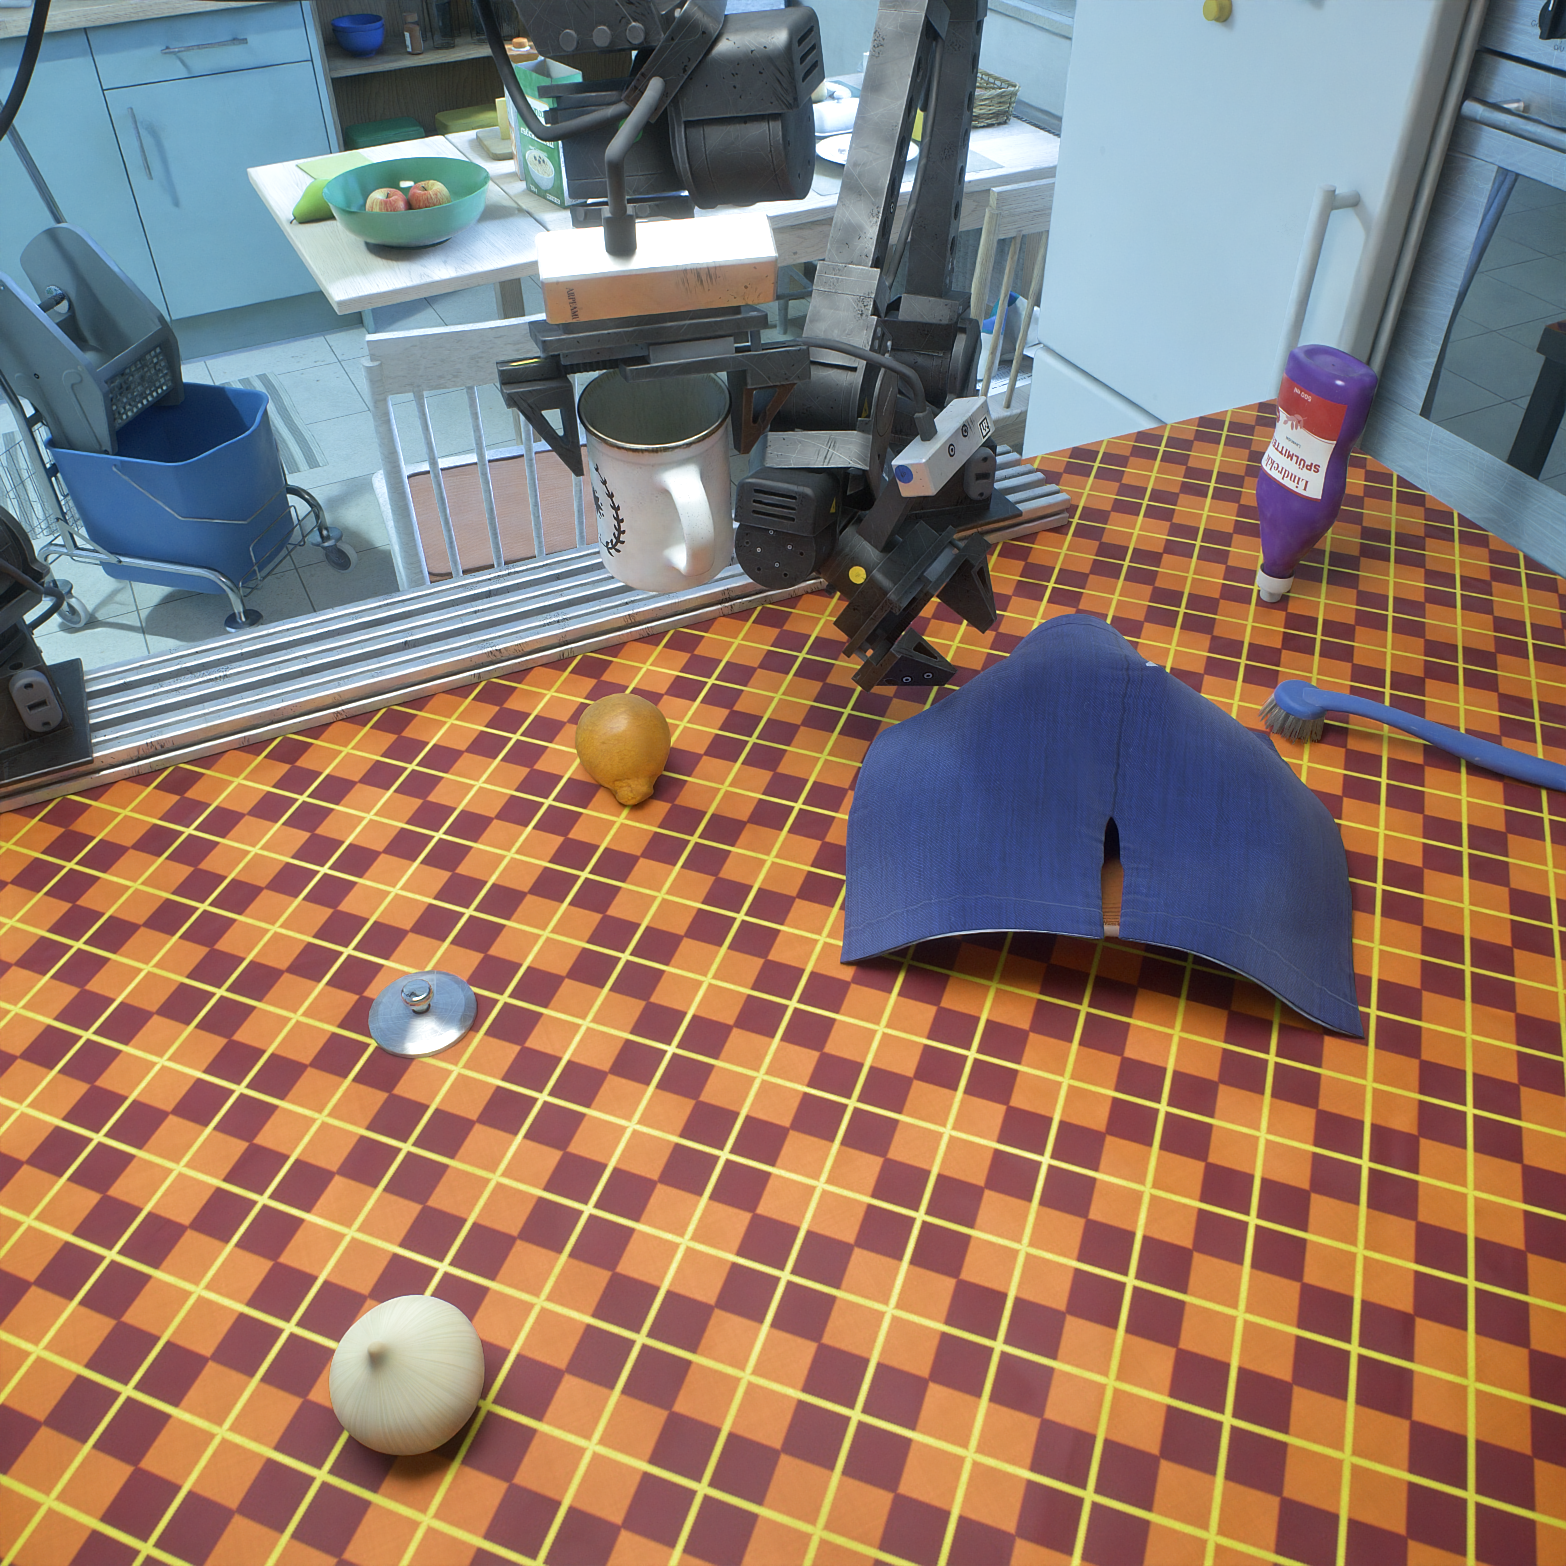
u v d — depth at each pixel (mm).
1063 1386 678
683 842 972
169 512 2479
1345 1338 695
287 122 3350
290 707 1047
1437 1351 689
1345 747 1050
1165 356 1865
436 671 1086
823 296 887
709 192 590
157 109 3196
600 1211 752
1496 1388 674
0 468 3215
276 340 3724
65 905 925
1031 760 902
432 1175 769
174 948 896
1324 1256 730
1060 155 1924
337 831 980
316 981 876
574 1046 837
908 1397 674
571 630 1119
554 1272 725
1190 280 1775
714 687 1106
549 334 613
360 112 3918
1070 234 1961
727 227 512
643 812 995
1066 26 2725
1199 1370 684
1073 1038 841
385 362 1700
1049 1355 690
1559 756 1042
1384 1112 799
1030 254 2754
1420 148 1442
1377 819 989
